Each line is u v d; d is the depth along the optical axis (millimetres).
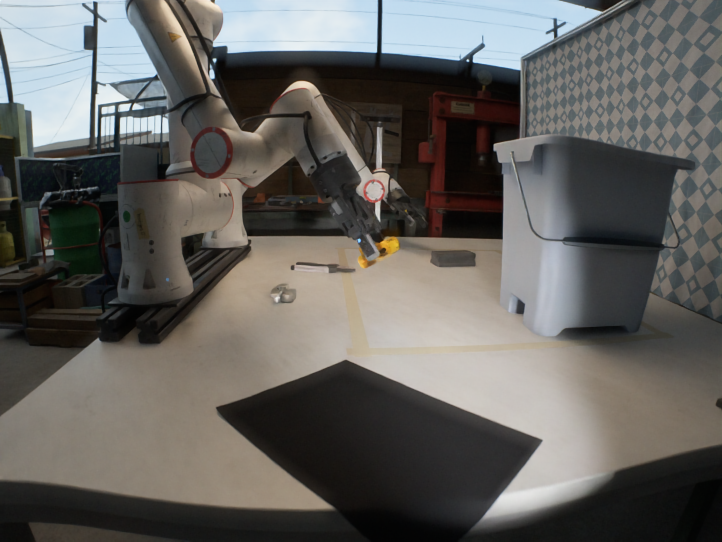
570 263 624
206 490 307
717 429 361
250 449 370
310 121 623
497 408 451
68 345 2199
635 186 582
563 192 584
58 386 438
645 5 864
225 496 303
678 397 437
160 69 565
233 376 516
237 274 1064
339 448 379
